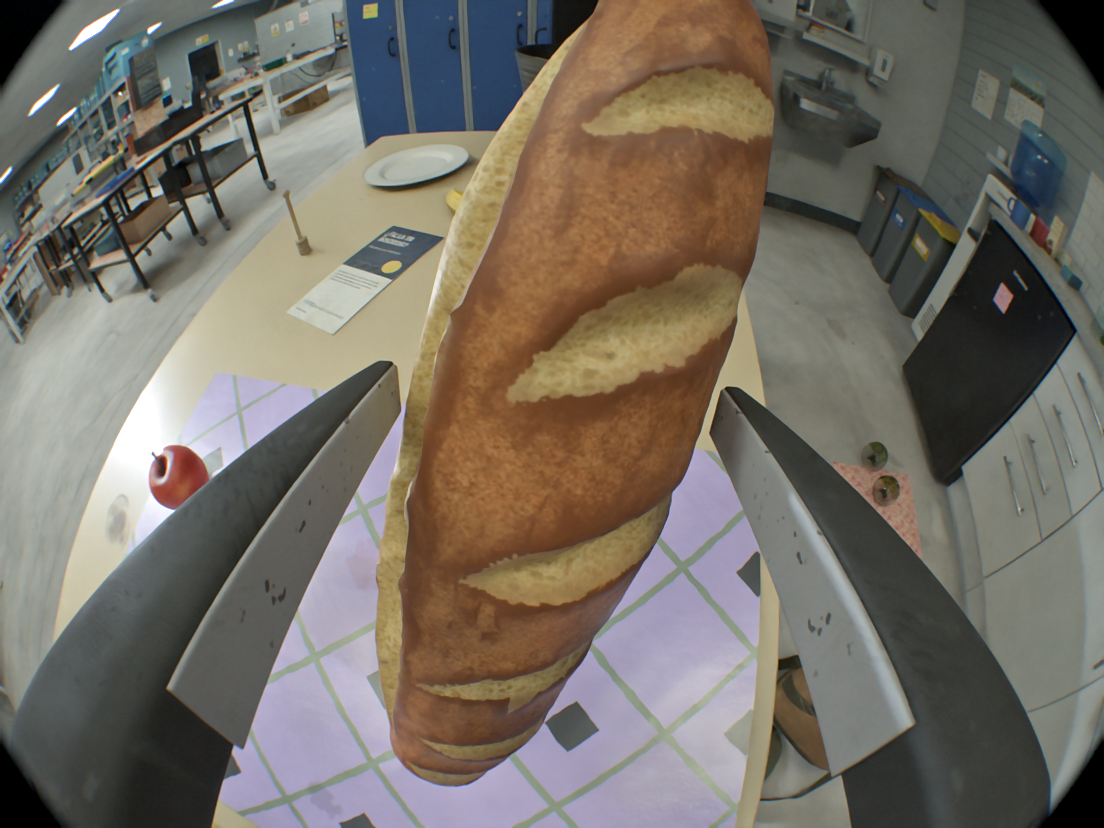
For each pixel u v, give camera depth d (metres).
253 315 0.471
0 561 0.627
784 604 0.060
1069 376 0.495
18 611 0.551
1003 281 0.763
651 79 0.061
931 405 1.199
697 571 0.303
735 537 0.318
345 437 0.073
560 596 0.091
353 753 0.214
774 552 0.067
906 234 1.587
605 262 0.069
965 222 1.360
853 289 1.785
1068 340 0.488
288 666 0.246
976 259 0.894
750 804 0.191
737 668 0.257
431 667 0.101
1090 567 0.297
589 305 0.070
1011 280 0.720
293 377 0.409
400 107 1.659
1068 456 0.487
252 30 5.592
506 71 1.486
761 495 0.075
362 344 0.435
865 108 1.496
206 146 4.132
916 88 1.220
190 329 0.464
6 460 1.012
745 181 0.072
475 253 0.085
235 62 5.763
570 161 0.067
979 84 0.806
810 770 0.677
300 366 0.418
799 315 1.625
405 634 0.098
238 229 2.126
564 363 0.075
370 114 1.690
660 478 0.089
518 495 0.081
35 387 1.389
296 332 0.449
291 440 0.066
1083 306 0.483
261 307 0.480
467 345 0.076
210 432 0.364
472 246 0.084
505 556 0.084
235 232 2.106
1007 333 0.769
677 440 0.088
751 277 1.759
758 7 1.185
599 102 0.063
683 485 0.345
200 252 2.014
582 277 0.070
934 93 1.173
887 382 1.425
